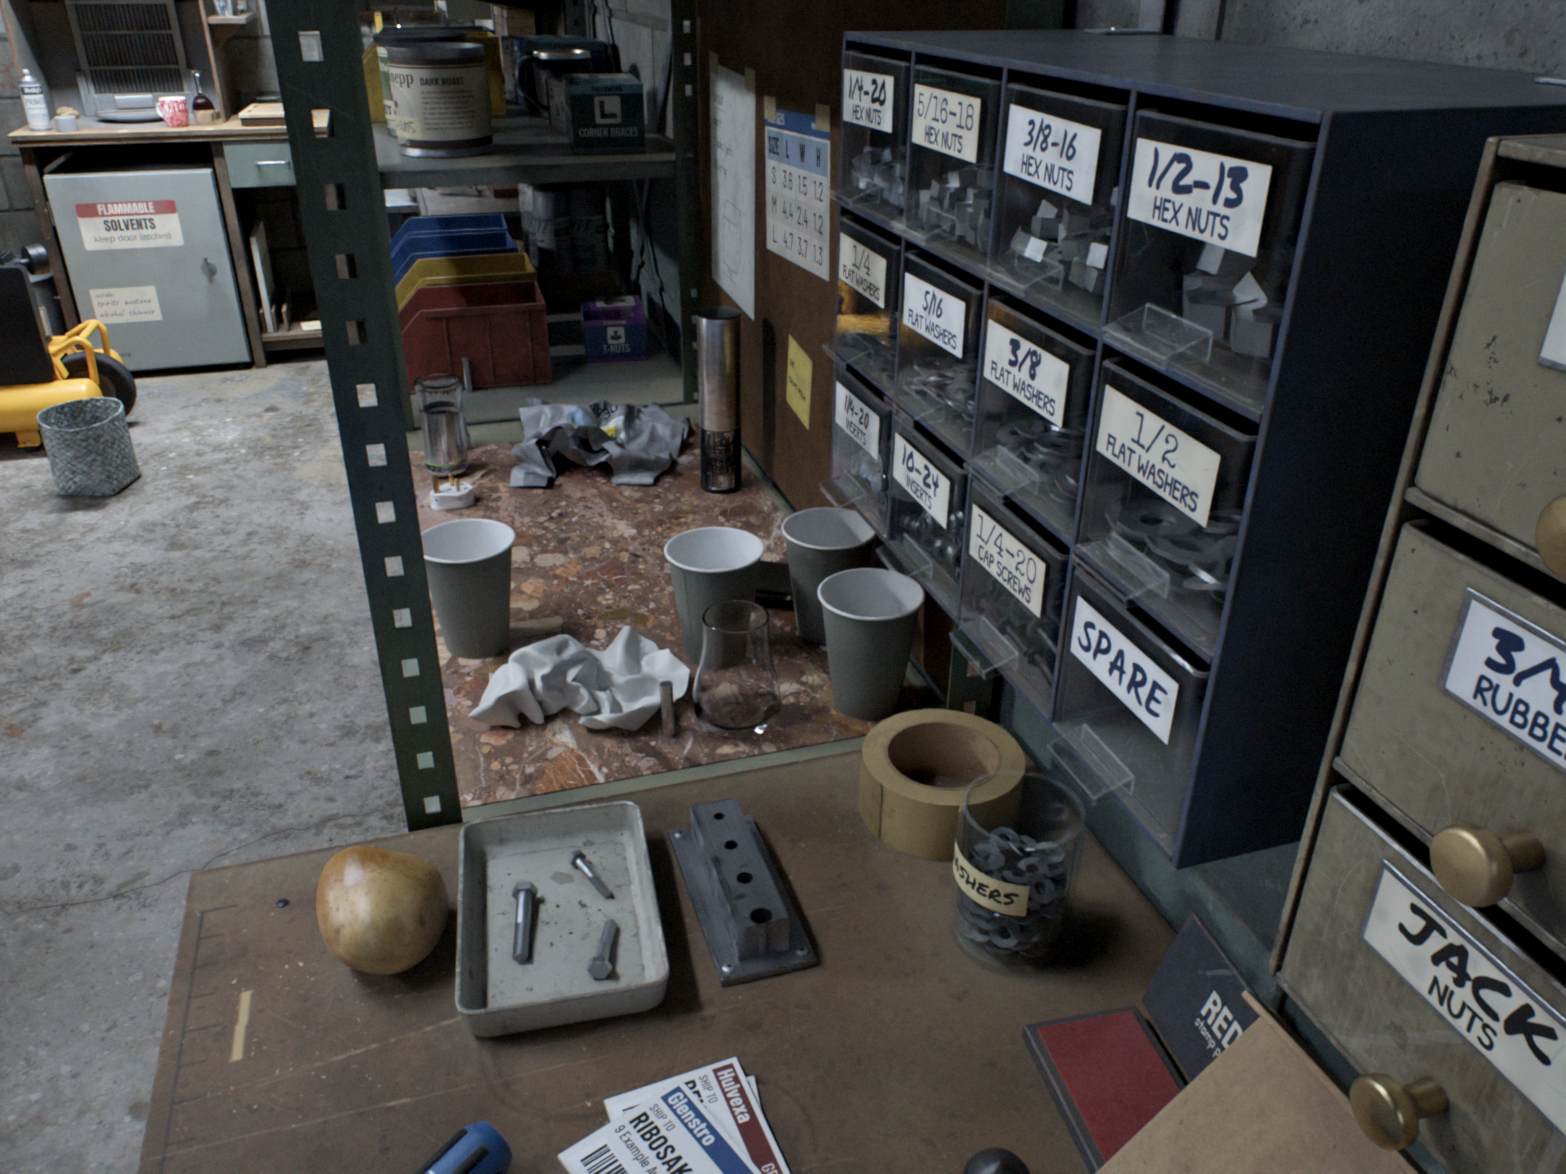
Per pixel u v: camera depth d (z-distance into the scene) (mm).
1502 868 280
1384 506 397
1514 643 288
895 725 869
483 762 969
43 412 3402
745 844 775
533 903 765
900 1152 612
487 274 1923
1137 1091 630
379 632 777
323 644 2726
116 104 4243
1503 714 294
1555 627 279
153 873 2046
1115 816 823
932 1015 692
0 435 3883
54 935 1915
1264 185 350
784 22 1198
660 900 774
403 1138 617
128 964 1862
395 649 786
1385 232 348
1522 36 455
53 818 2173
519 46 2082
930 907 770
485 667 1098
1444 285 364
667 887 785
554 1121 627
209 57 4460
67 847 2103
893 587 1037
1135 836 801
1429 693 317
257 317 4459
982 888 696
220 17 4142
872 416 678
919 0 901
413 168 1523
